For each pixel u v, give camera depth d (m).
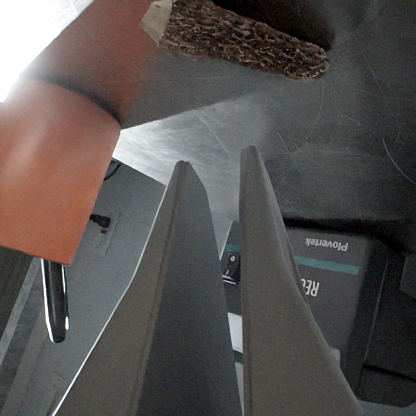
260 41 0.120
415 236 0.285
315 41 0.125
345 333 0.283
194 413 0.078
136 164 0.330
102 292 0.921
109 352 0.068
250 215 0.073
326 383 0.053
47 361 0.980
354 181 0.223
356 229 0.315
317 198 0.271
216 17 0.117
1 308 3.901
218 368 0.091
